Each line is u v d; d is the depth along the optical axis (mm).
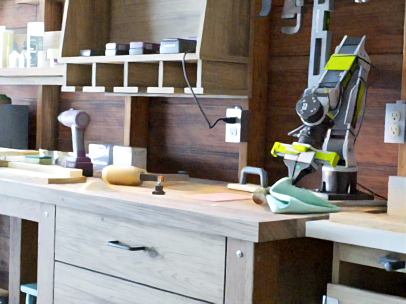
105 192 2316
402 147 2308
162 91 2691
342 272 1858
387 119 2282
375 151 2477
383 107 2455
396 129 2259
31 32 3444
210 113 2978
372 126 2484
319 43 2450
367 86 2335
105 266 2294
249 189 2444
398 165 2318
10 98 3646
